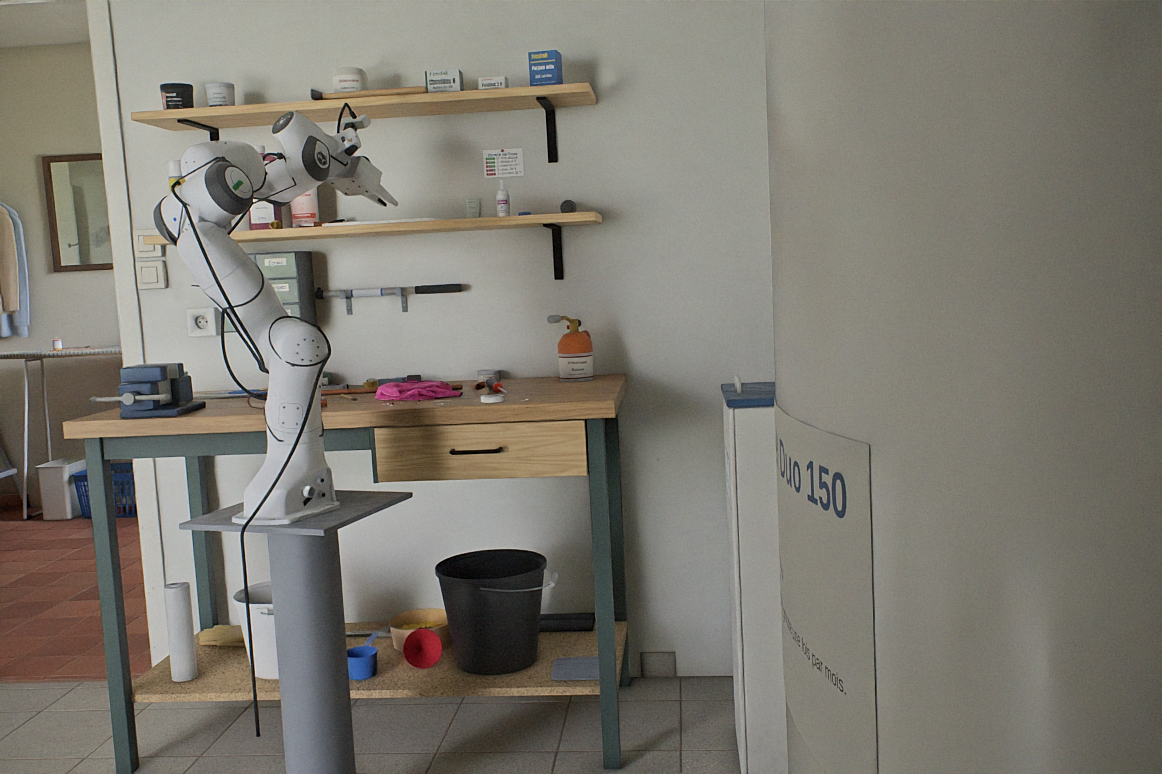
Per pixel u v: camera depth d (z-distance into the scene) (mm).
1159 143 236
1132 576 251
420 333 3060
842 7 323
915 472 306
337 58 2994
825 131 339
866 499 330
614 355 3018
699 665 3097
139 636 3724
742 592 2379
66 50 5807
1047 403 264
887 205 308
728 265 2962
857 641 342
